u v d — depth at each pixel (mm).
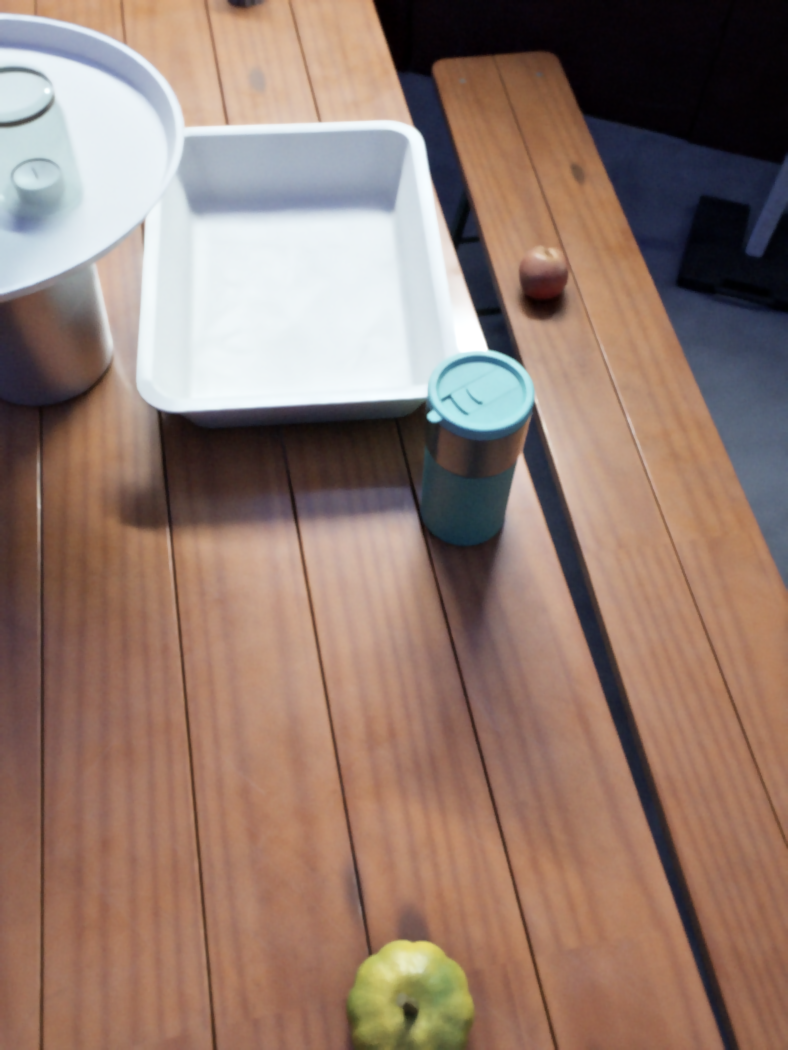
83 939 708
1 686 811
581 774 782
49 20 885
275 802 764
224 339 1023
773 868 1038
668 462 1328
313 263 1089
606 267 1533
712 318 2128
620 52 2344
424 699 814
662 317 1476
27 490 919
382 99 1261
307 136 1106
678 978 703
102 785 768
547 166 1664
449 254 1108
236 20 1349
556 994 695
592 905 728
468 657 835
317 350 1018
